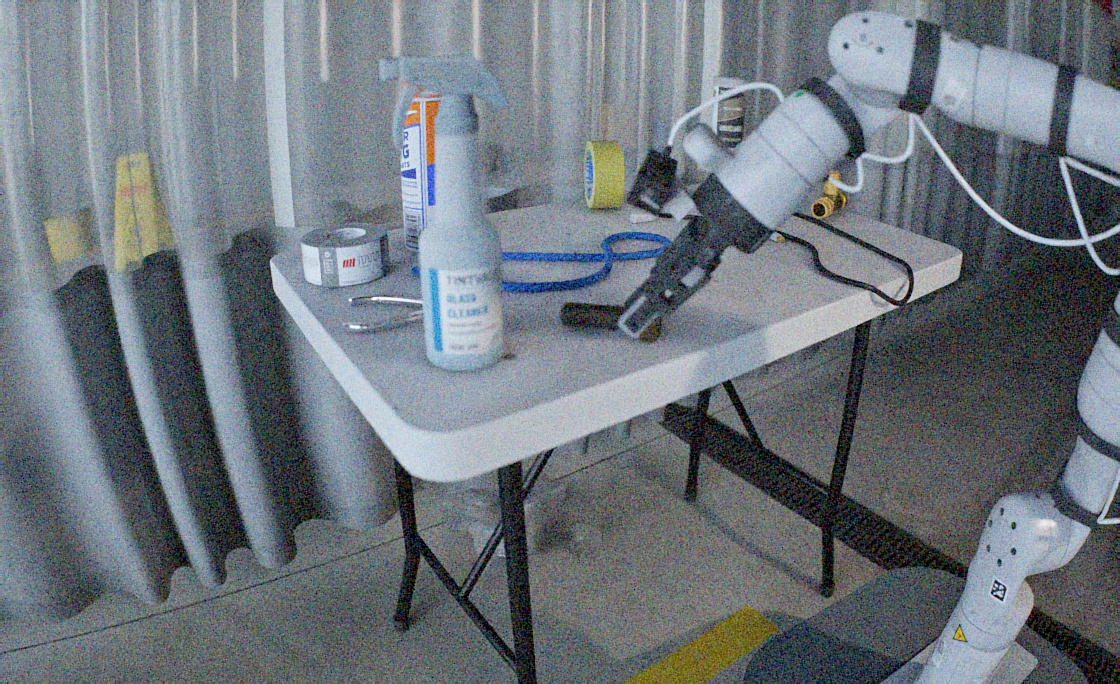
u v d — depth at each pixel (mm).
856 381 1064
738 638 1168
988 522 584
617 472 1684
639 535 1461
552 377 568
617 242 929
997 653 572
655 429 1871
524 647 771
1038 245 3981
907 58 435
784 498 1572
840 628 820
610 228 995
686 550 1412
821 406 1978
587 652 1150
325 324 663
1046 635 1069
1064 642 1009
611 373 576
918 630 795
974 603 585
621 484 1638
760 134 530
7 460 850
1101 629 1007
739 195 531
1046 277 3291
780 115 514
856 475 1643
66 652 965
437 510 1530
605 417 573
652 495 1596
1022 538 521
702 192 557
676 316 692
